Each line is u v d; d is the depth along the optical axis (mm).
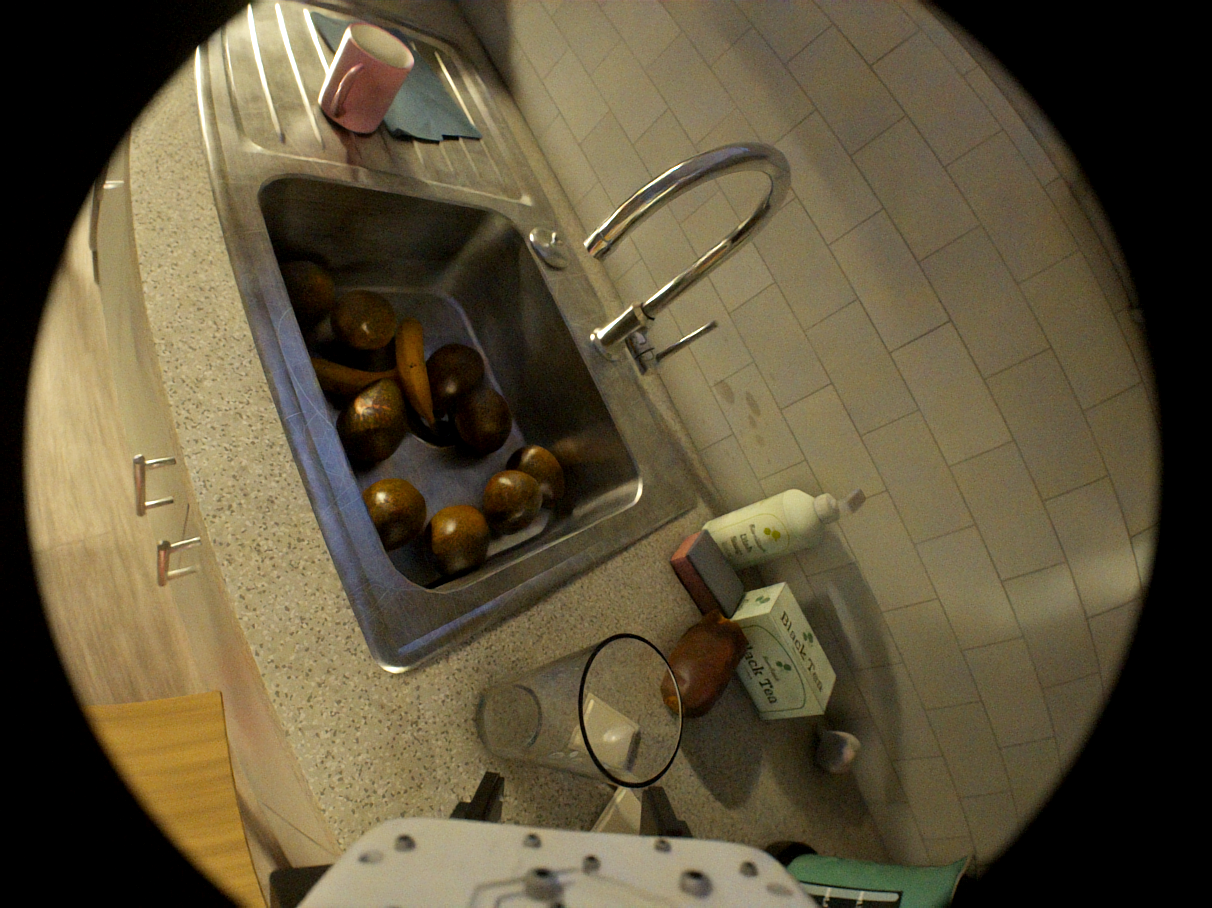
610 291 768
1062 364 453
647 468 640
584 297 705
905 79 480
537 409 709
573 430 678
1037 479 488
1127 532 432
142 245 326
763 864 99
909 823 641
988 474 519
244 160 413
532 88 797
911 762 628
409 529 491
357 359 604
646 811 162
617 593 518
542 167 789
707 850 104
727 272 664
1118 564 442
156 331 316
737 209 636
